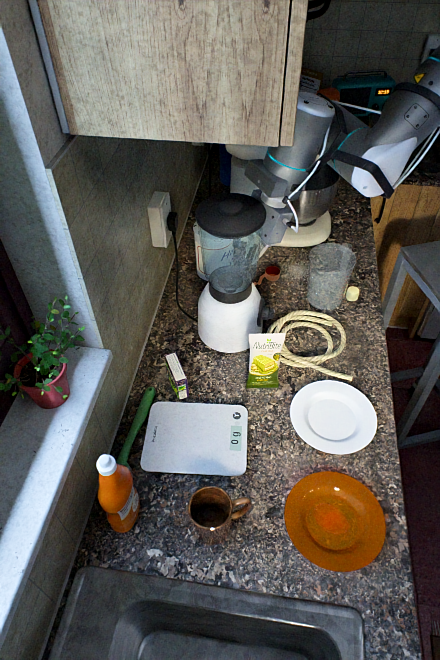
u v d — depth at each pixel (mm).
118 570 864
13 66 557
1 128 617
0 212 719
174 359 1104
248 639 913
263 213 980
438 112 857
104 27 576
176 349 1218
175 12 554
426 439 1813
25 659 728
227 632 901
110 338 965
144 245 1139
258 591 841
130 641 878
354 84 1975
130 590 843
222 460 991
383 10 1908
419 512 1834
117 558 881
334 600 831
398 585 845
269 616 813
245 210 985
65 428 809
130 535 908
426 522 1808
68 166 704
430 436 1821
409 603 826
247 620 833
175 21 560
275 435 1049
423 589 1654
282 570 864
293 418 1055
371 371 1164
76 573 863
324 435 1042
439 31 1932
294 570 864
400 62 2033
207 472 973
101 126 670
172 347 1223
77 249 765
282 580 853
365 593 837
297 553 883
